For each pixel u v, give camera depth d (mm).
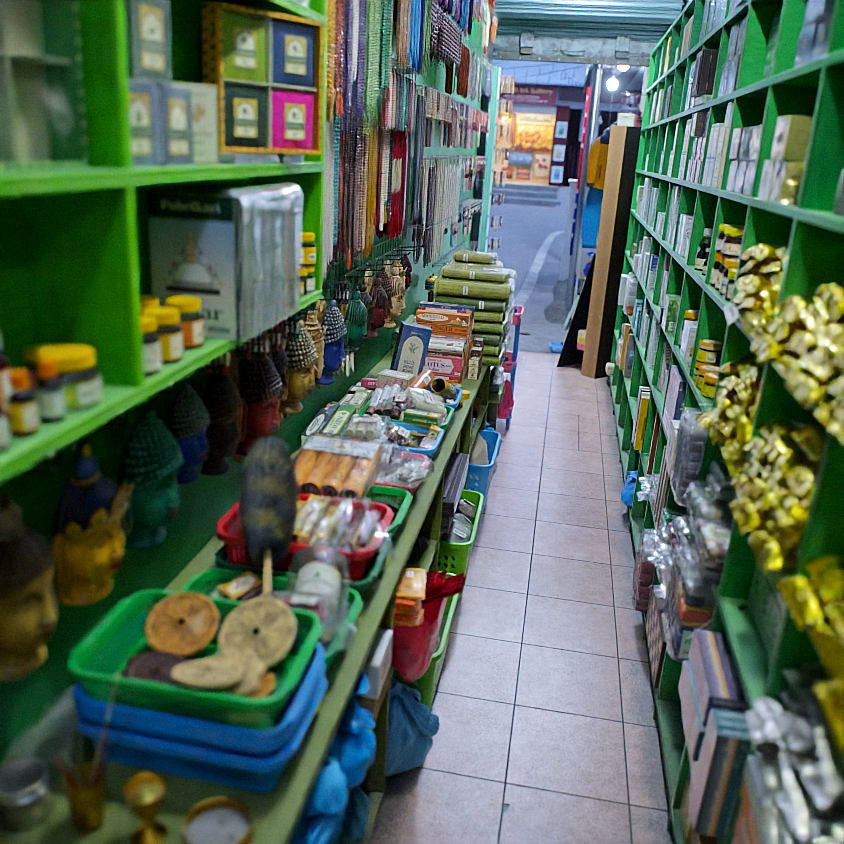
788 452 1438
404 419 2616
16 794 1095
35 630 1154
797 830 1087
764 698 1360
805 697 1226
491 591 3140
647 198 4710
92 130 1086
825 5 1428
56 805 1168
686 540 2339
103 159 1096
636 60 5972
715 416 1928
